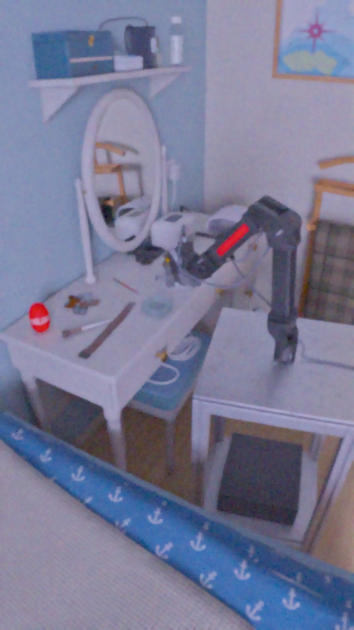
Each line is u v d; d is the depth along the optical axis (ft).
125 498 3.089
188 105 6.223
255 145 6.665
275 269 3.292
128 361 3.702
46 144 4.009
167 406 4.761
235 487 4.509
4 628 2.411
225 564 2.666
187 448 5.984
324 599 2.417
